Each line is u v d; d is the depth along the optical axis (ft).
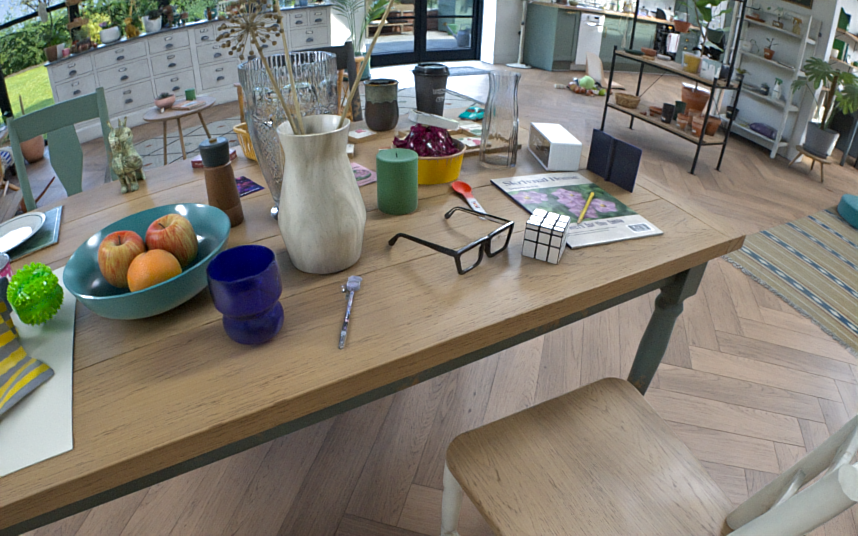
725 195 9.606
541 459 2.729
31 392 1.680
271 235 2.576
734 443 4.646
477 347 2.094
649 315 6.199
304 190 1.999
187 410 1.667
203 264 1.882
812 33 10.146
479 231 2.625
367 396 2.257
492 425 2.906
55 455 1.470
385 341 1.957
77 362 1.831
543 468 2.685
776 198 9.920
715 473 4.379
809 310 6.482
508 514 2.474
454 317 2.075
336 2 14.697
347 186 2.071
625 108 11.319
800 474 1.858
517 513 2.478
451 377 5.300
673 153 11.421
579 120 12.901
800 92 11.362
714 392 5.189
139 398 1.698
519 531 2.401
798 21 9.980
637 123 13.309
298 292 2.191
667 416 4.927
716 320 6.185
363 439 4.675
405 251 2.455
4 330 1.702
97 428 1.581
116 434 1.568
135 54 11.874
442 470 4.439
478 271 2.334
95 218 2.848
